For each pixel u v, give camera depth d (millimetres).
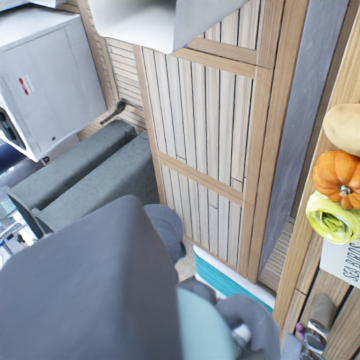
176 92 1018
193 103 995
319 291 611
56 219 1394
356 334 612
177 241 115
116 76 1993
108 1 557
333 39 993
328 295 600
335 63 1092
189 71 927
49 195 1558
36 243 65
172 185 1392
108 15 571
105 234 53
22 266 58
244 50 767
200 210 1356
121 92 2061
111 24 583
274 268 2070
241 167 1022
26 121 1810
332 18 870
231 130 954
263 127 866
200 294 83
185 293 71
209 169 1143
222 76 858
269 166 938
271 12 674
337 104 376
